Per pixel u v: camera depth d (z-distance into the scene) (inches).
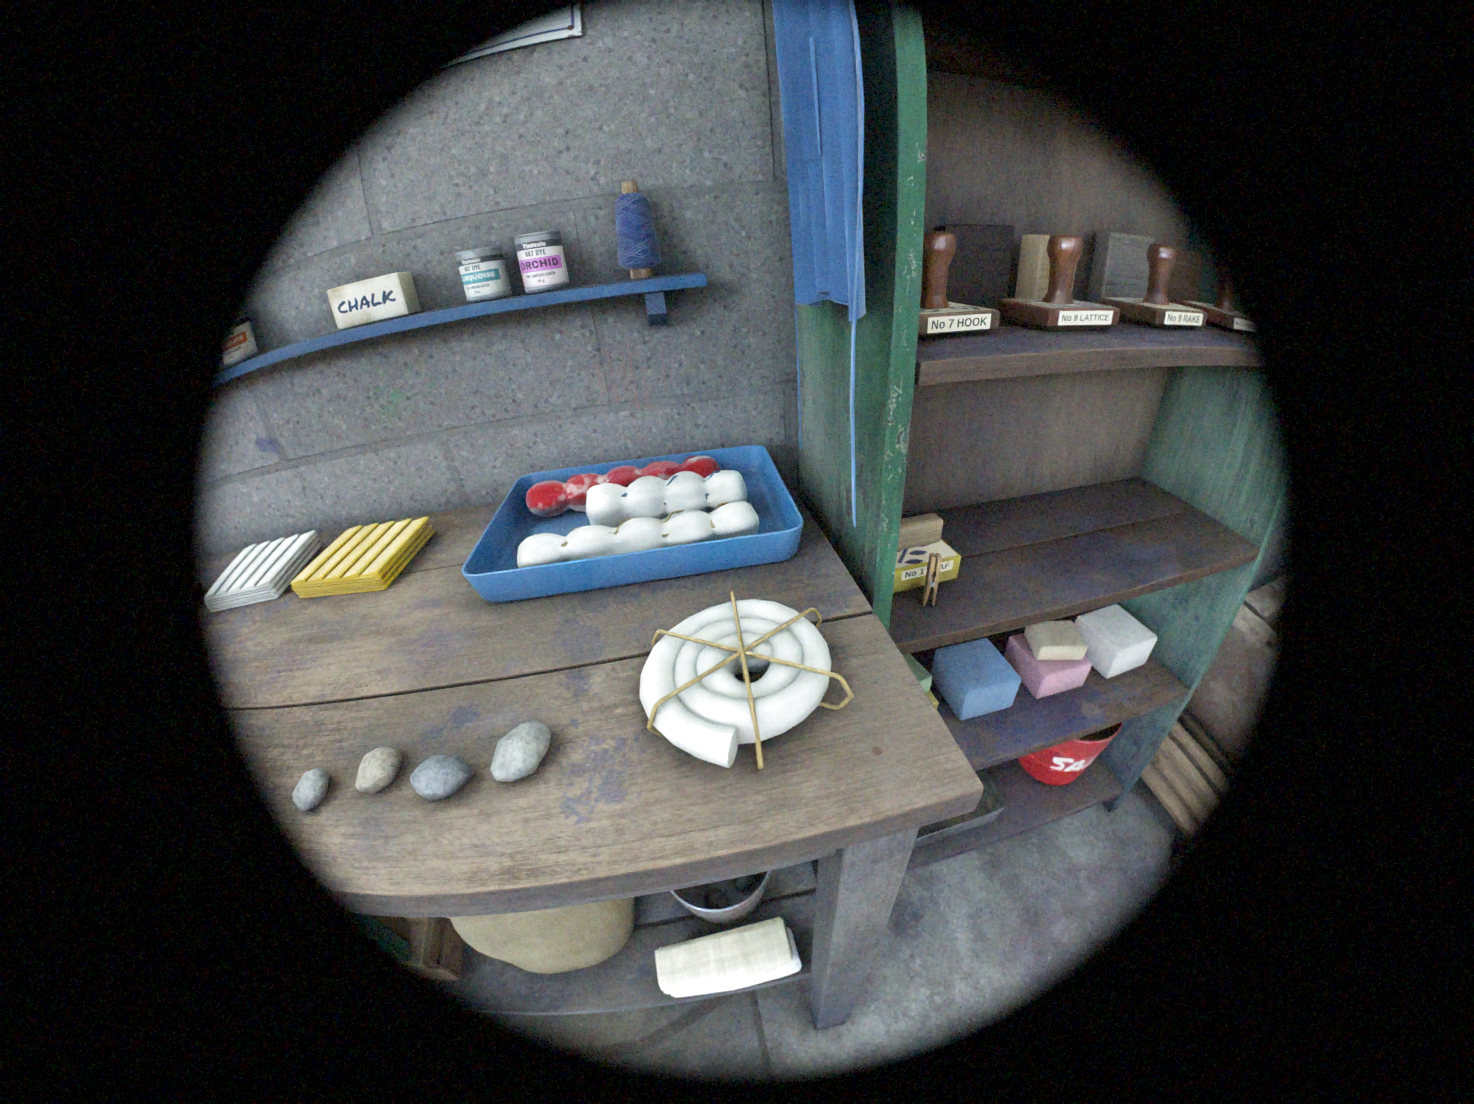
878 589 18.68
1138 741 34.32
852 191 10.85
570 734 12.21
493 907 9.23
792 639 12.95
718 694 11.74
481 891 8.83
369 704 13.31
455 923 21.75
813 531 19.94
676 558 17.04
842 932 15.58
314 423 21.53
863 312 12.78
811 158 12.66
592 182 19.14
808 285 15.46
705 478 21.22
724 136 19.11
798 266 16.15
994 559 25.09
